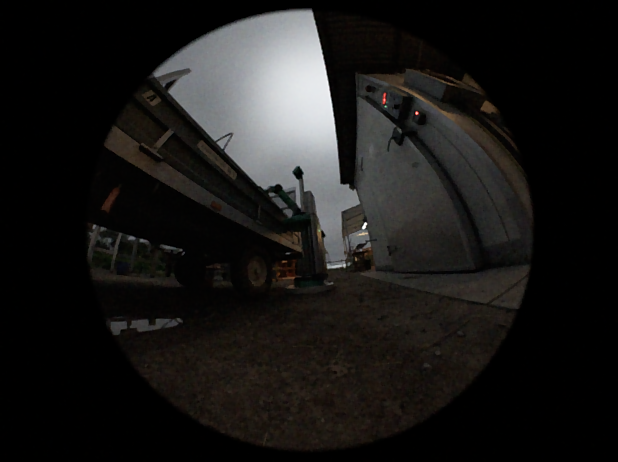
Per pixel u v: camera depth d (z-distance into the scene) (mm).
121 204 181
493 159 162
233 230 848
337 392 81
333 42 515
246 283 658
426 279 529
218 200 505
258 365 136
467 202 349
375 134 1011
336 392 81
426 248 671
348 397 70
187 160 338
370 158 1381
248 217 731
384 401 51
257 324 327
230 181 594
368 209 2358
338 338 226
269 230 970
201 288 1013
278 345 210
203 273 1167
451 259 436
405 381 67
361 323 283
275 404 63
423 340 127
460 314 135
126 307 144
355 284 1077
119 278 435
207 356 126
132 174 190
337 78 981
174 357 87
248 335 245
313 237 1162
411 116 517
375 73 698
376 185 1455
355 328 261
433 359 78
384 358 124
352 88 1095
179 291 659
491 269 212
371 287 786
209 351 143
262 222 886
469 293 178
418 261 780
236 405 51
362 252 4766
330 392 82
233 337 222
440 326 139
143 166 169
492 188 198
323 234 7171
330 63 776
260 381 99
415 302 309
